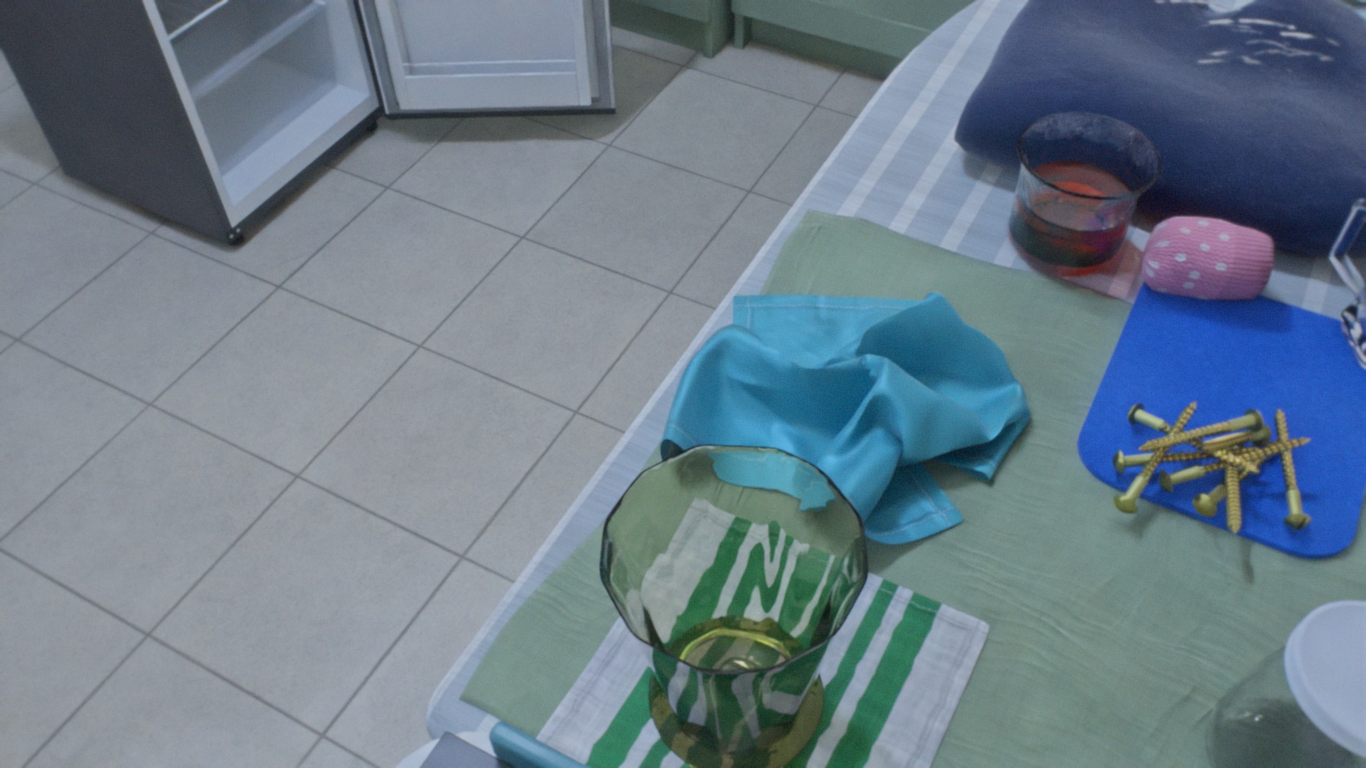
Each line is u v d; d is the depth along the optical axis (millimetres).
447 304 1982
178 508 1711
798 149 2243
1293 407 628
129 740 1476
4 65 2481
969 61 855
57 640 1571
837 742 512
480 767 392
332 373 1882
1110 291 695
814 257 717
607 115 2326
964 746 511
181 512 1707
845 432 597
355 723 1485
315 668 1537
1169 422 622
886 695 526
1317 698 428
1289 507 576
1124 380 642
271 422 1817
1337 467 601
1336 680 433
